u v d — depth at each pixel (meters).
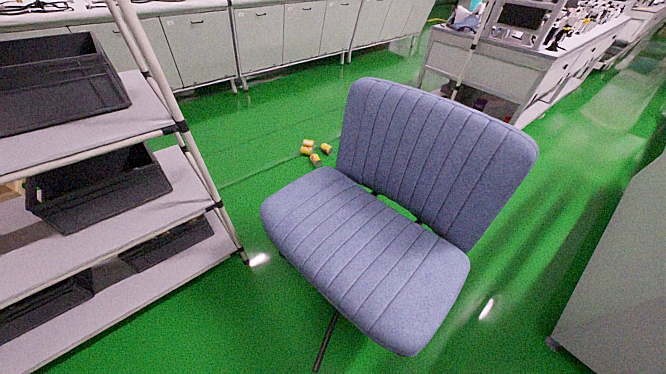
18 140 0.681
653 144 2.571
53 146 0.667
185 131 0.815
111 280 1.214
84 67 0.696
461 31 2.077
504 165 0.776
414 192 1.109
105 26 1.904
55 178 1.024
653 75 4.018
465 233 0.989
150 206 1.040
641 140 2.620
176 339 1.217
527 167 0.745
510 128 0.785
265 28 2.696
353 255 0.952
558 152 2.424
